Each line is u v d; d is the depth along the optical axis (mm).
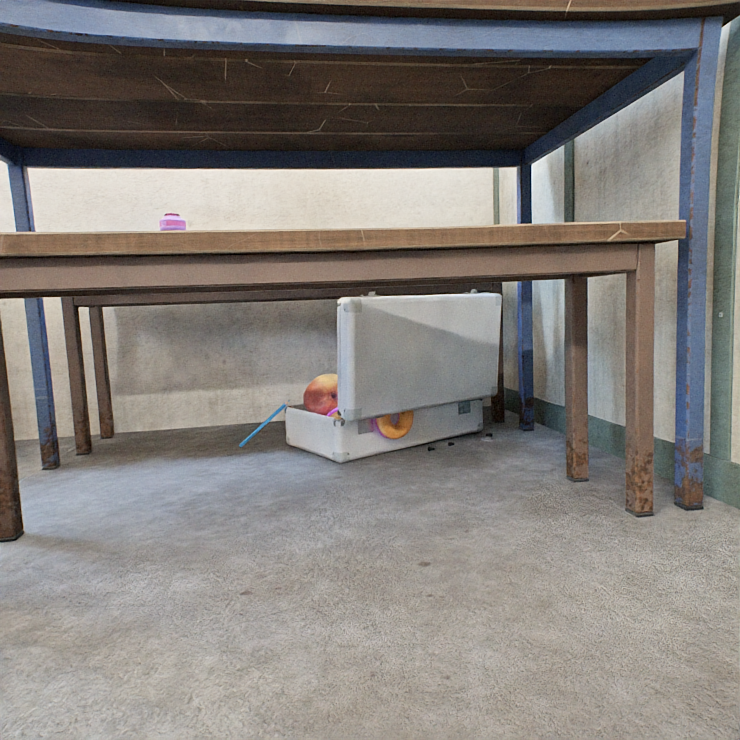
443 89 1006
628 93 988
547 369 1508
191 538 860
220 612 642
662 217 1029
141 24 704
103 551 828
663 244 1030
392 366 1223
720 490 919
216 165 1307
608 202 1192
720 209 888
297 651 562
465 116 1152
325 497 1017
